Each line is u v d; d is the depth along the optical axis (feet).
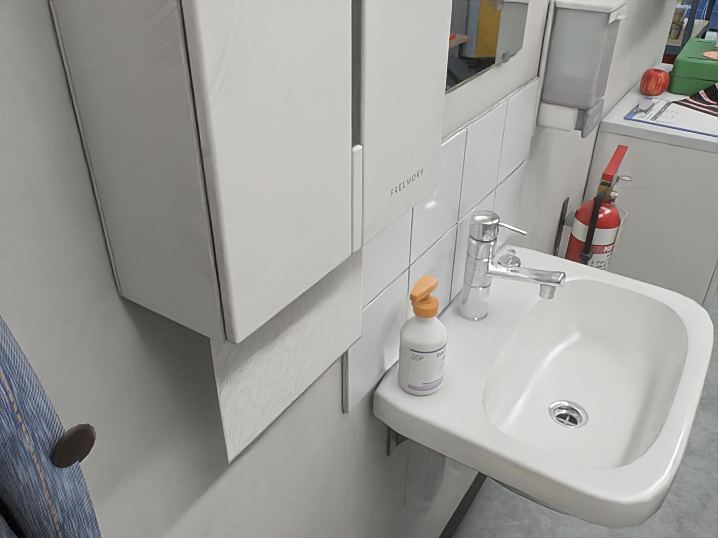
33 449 0.745
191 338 1.745
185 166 1.126
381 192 1.628
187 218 1.191
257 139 1.156
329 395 2.581
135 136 1.165
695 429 6.417
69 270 1.343
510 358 3.289
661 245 5.652
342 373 2.623
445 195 2.910
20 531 0.923
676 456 2.551
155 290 1.369
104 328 1.472
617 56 5.294
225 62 1.032
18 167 1.180
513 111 3.366
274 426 2.277
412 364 2.734
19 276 1.249
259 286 1.298
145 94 1.097
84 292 1.393
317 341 2.001
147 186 1.214
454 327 3.253
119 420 1.603
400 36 1.477
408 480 3.854
